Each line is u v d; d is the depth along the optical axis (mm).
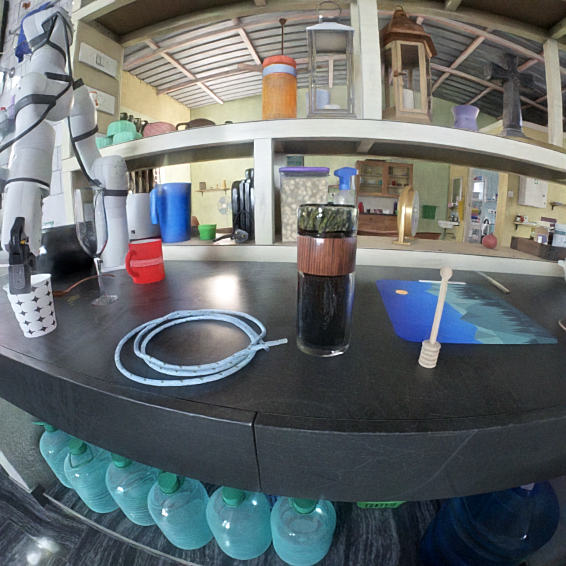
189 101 4861
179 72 3604
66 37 276
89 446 623
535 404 183
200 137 686
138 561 514
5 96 726
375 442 186
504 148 575
